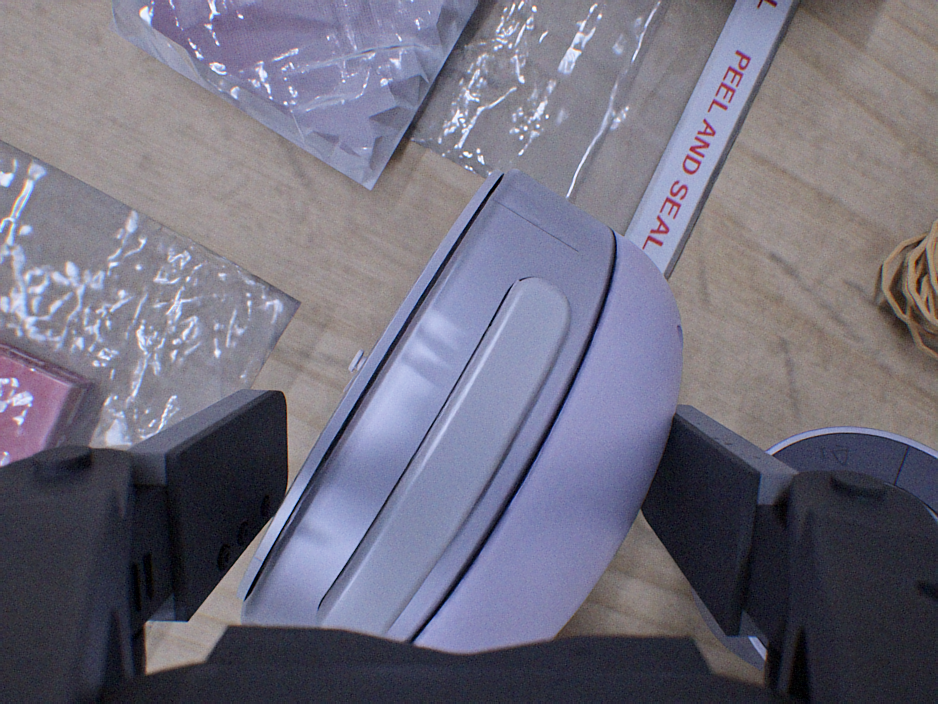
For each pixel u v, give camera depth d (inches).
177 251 7.27
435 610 3.02
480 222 3.31
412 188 7.49
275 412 3.68
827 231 8.06
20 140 7.01
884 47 7.98
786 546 2.27
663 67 7.70
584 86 7.62
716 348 8.02
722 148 7.74
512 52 7.50
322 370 7.53
